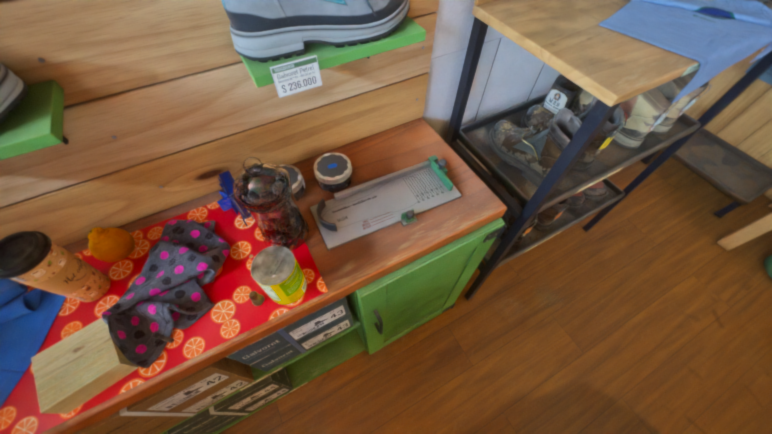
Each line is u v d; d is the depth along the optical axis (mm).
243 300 594
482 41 757
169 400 639
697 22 658
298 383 1148
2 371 520
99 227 592
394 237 676
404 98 808
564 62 574
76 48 434
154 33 463
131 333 549
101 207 628
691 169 1704
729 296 1444
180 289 583
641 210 1713
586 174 944
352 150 823
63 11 402
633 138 974
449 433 1142
